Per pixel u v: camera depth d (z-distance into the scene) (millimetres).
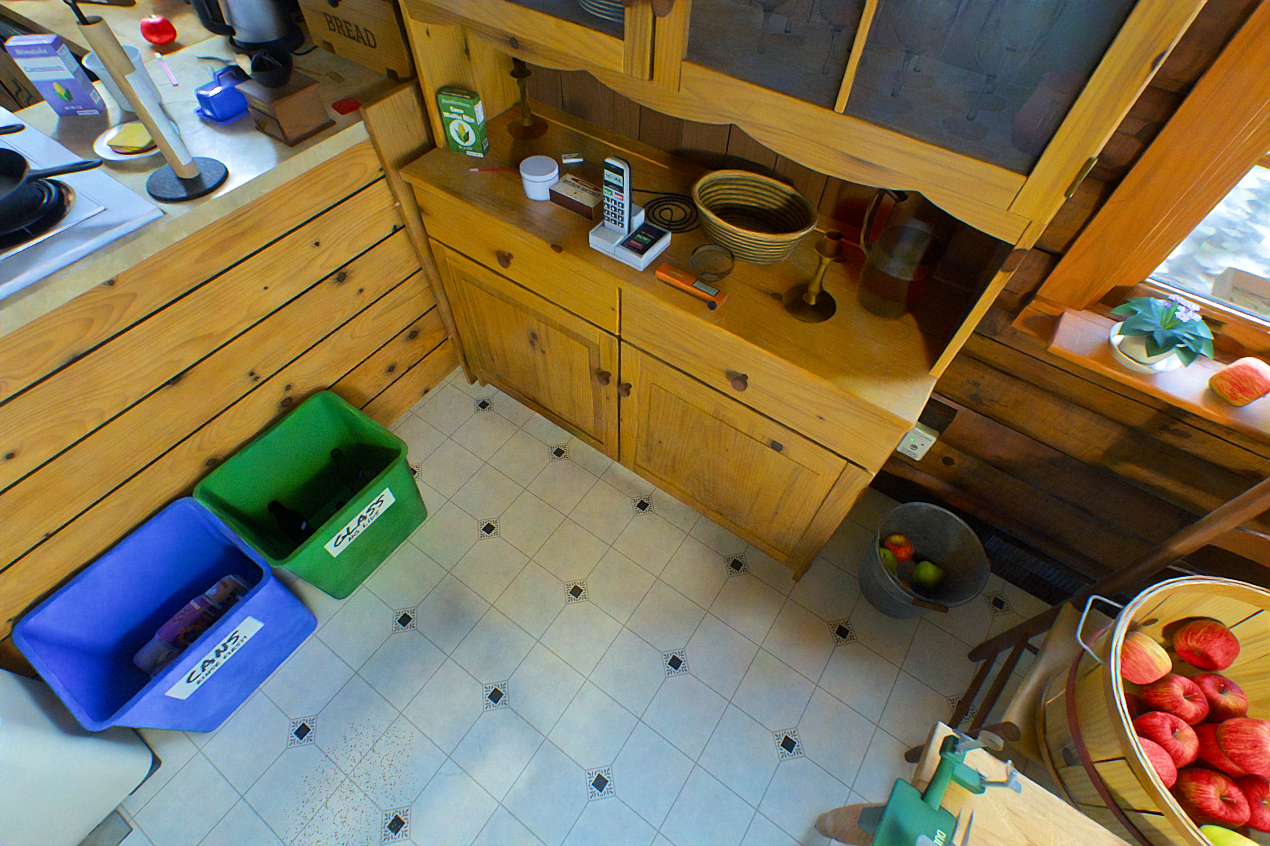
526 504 1818
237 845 1316
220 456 1489
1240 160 904
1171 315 1026
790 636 1606
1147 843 849
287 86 1260
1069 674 997
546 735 1455
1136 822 853
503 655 1561
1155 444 1269
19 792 1084
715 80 886
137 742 1366
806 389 1101
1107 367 1060
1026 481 1523
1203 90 838
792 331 1098
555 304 1413
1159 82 885
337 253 1485
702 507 1676
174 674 1218
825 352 1070
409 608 1627
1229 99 830
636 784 1400
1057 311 1146
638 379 1416
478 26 1106
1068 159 699
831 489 1267
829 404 1092
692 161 1409
